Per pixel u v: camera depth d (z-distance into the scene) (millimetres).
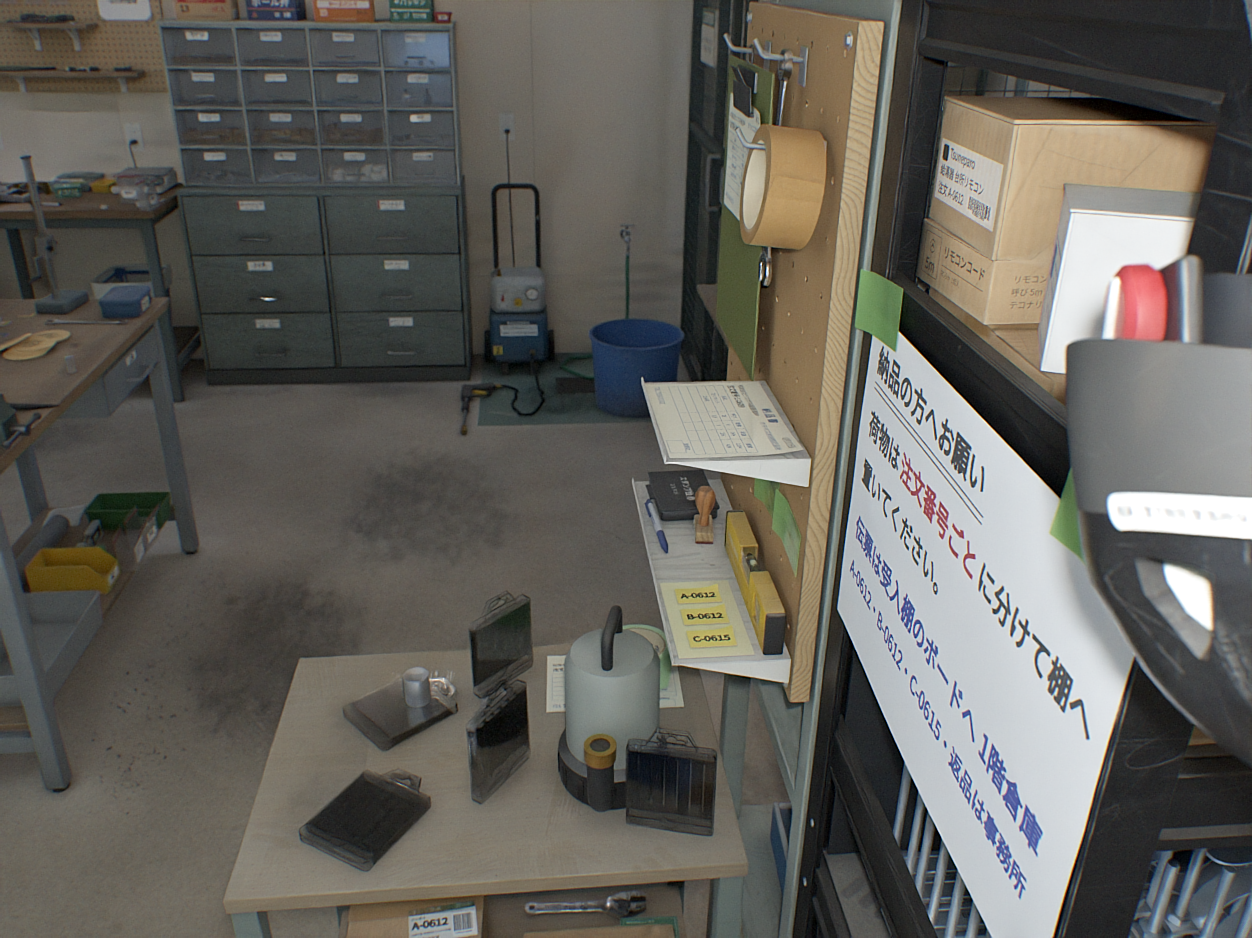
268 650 2974
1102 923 578
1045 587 586
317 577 3329
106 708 2735
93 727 2666
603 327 4666
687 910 2179
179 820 2384
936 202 820
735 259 1223
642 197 4985
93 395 2734
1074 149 687
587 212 4991
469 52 4642
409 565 3404
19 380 2520
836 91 881
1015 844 630
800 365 1020
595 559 3456
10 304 3064
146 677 2855
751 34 1200
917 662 784
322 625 3090
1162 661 339
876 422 865
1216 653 317
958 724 710
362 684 1495
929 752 761
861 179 872
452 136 4531
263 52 4417
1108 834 549
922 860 1011
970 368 691
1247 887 912
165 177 4549
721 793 1299
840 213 883
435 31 4576
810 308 979
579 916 1712
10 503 3745
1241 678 314
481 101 4734
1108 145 687
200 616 3122
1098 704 533
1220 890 867
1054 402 603
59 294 3010
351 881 1174
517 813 1268
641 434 4381
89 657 2932
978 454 670
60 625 2745
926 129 828
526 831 1242
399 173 4678
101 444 4209
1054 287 643
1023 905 623
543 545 3534
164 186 4524
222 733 2653
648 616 3159
